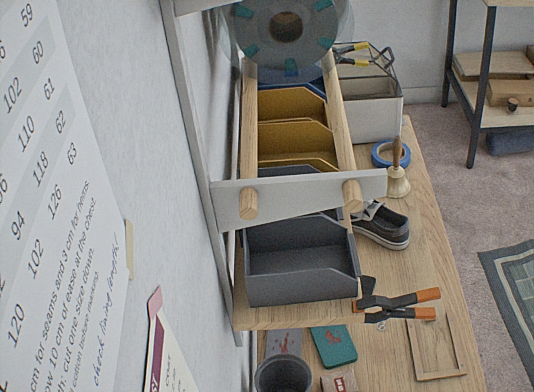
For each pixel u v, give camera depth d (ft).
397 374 3.433
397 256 4.141
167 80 1.800
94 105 1.088
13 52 0.726
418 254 4.133
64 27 0.934
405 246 4.158
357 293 2.645
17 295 0.696
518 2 6.571
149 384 1.268
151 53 1.596
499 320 6.521
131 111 1.358
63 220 0.884
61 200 0.883
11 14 0.716
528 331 6.329
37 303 0.754
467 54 9.015
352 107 4.815
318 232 2.827
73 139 0.954
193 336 1.895
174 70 1.888
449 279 3.933
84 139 1.008
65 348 0.830
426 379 3.356
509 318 6.513
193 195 2.135
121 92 1.280
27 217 0.754
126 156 1.293
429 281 3.942
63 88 0.917
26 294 0.723
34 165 0.791
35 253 0.768
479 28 8.914
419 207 4.479
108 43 1.192
